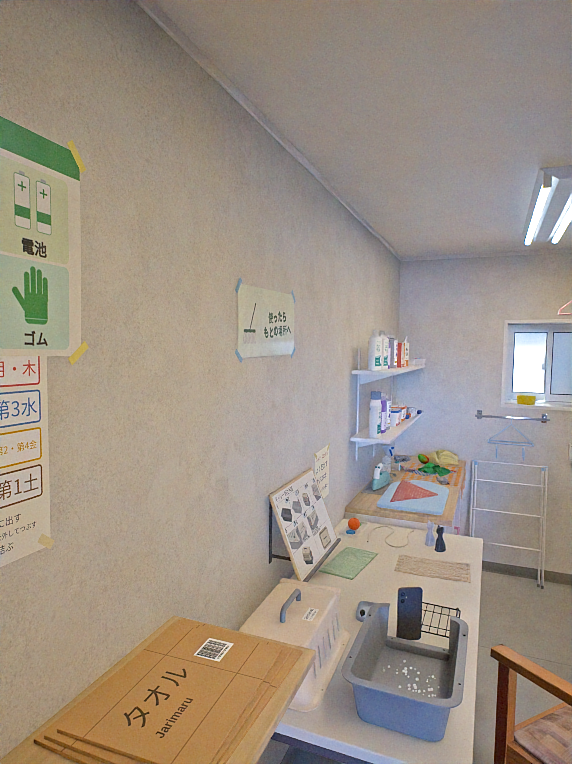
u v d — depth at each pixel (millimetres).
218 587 1461
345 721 1230
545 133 1695
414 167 2029
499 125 1640
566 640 3002
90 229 945
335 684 1365
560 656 2843
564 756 1719
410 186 2266
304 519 1902
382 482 3084
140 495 1114
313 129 1688
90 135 936
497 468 3854
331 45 1219
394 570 2060
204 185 1304
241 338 1526
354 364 2807
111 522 1031
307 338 2077
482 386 3856
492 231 3102
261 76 1362
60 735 839
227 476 1485
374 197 2438
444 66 1302
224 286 1422
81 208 923
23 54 799
